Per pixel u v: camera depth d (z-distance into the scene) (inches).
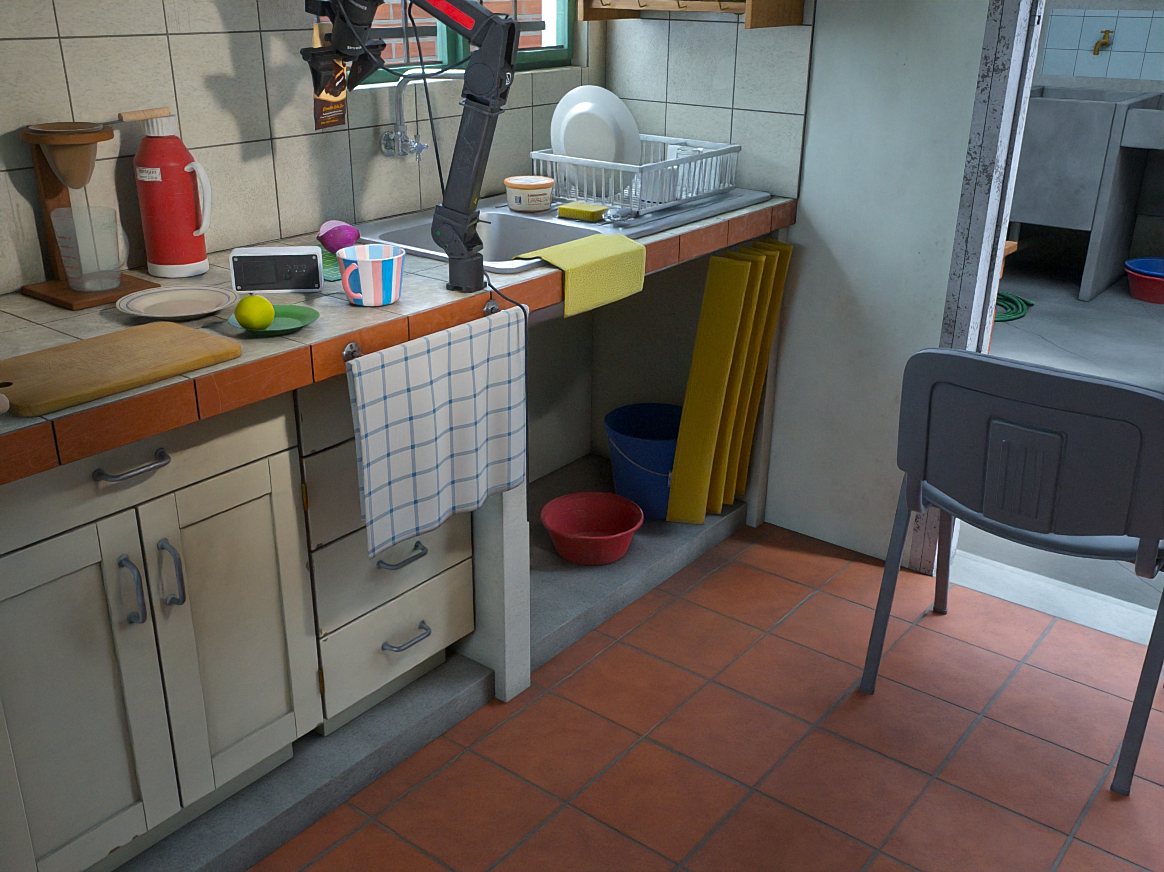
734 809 82.53
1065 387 74.33
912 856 78.44
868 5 101.25
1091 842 80.05
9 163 74.28
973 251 101.83
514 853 78.17
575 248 88.01
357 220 98.26
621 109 100.31
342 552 78.79
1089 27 217.18
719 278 104.32
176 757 71.81
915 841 79.77
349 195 96.88
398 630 85.53
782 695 95.33
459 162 74.95
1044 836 80.50
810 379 116.18
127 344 64.73
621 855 78.10
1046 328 193.36
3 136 73.60
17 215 75.48
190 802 73.63
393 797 83.27
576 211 99.26
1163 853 79.25
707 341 106.90
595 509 115.97
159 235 79.43
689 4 101.95
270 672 76.65
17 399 56.50
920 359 81.00
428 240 98.82
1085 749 89.45
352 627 81.47
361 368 67.87
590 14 109.10
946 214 102.48
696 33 112.08
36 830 65.51
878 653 94.79
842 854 78.49
